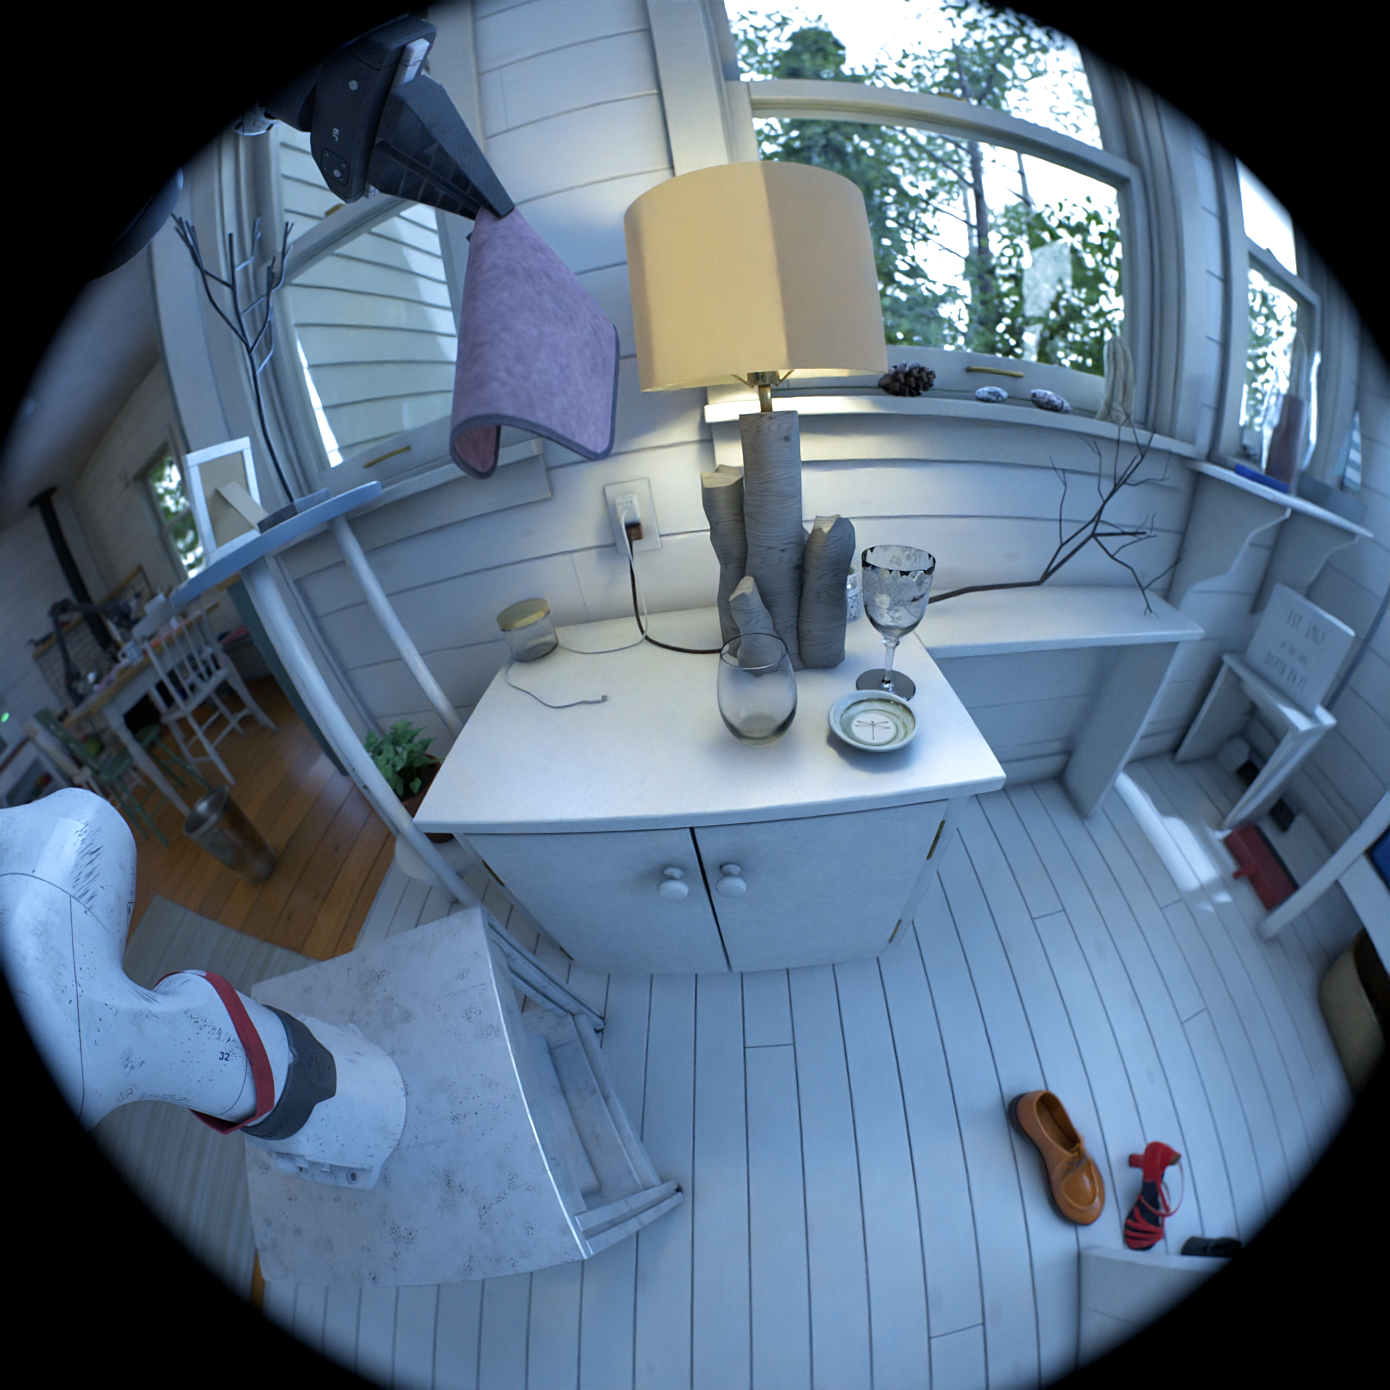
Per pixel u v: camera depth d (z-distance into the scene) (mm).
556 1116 443
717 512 507
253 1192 138
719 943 643
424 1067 304
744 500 478
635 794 442
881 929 632
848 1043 653
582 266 419
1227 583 649
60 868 73
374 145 76
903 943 787
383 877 1033
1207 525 531
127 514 1455
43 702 1098
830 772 433
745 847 476
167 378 423
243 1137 383
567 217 369
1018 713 903
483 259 144
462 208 128
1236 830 689
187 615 2077
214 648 1474
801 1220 416
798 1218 419
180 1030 110
